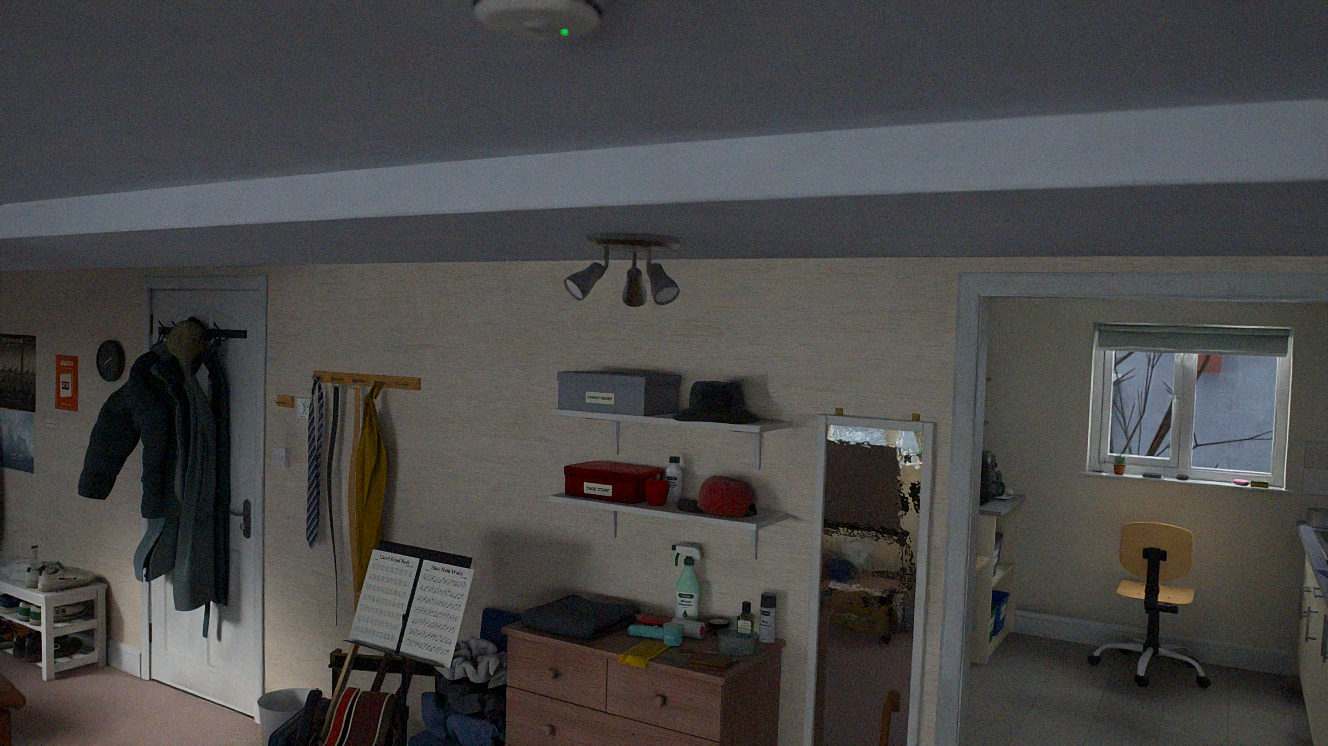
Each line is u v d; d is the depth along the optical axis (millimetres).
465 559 3008
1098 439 6118
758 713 2962
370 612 3115
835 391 3008
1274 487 5578
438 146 1564
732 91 1152
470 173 1684
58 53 1045
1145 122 1152
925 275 2861
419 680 3917
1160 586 5605
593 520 3471
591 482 3228
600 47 990
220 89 1206
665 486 3110
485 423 3715
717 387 2962
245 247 2633
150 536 4676
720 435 3211
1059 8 818
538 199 1611
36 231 2426
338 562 4143
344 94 1222
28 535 5483
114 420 4528
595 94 1189
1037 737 4568
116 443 4525
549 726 3012
